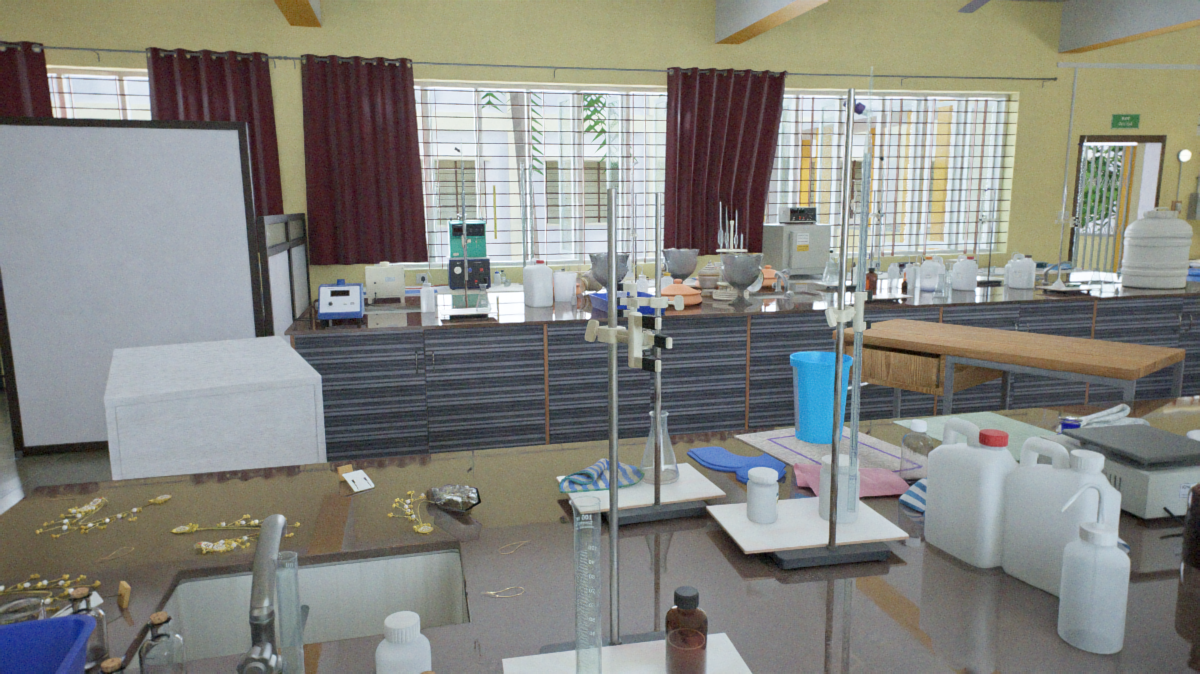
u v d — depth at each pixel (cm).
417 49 716.3
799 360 198.8
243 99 682.3
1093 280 594.1
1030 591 126.3
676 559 137.6
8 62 642.7
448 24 718.9
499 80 736.5
